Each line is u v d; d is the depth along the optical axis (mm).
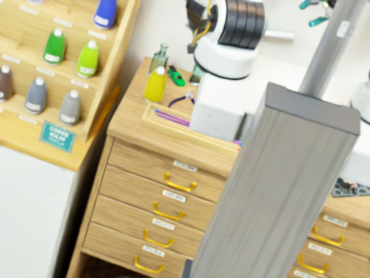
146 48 2560
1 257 2553
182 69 2549
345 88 1877
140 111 2323
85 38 2366
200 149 2265
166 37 2524
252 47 1747
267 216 1725
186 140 2274
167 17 2485
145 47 2559
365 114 1780
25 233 2474
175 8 2463
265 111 1576
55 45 2326
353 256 2328
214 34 1726
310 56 2460
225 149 2267
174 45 2534
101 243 2499
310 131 1588
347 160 1714
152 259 2493
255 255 1793
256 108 1714
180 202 2347
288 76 1848
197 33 2178
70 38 2376
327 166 1631
